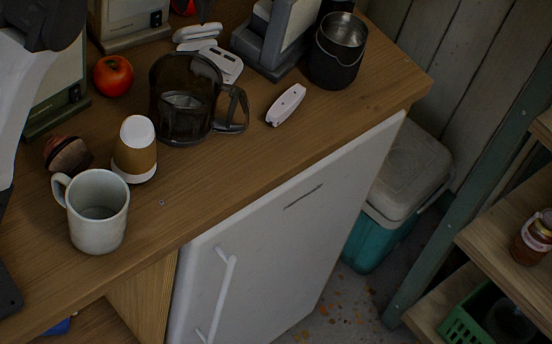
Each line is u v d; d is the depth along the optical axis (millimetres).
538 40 1882
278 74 1359
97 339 1569
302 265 1725
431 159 2065
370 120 1366
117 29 1324
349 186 1551
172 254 1261
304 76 1393
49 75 1163
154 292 1380
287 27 1283
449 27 2074
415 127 2117
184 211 1203
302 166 1306
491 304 2105
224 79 1340
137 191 1209
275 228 1437
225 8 1451
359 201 1669
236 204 1233
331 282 2211
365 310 2182
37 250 1128
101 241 1106
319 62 1341
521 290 1697
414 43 2197
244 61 1379
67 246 1139
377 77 1422
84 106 1263
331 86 1367
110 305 1612
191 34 1332
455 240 1771
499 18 1940
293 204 1410
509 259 1735
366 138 1426
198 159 1260
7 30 919
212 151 1273
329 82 1360
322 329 2129
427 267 1901
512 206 1816
